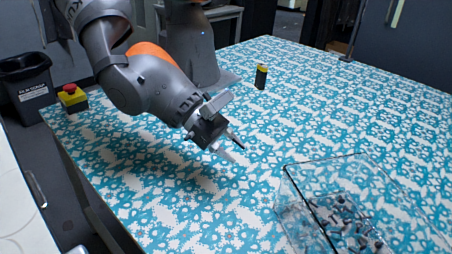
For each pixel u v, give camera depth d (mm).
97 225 984
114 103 501
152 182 563
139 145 666
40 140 1725
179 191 545
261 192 549
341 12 2810
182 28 835
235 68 1113
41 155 1600
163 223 479
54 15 1863
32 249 239
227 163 621
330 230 453
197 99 503
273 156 647
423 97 954
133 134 704
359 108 861
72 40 2119
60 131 703
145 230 465
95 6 475
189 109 492
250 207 516
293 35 4104
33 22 1838
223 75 1009
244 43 1410
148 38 2195
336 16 3010
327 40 3135
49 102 1881
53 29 1964
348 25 2842
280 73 1083
